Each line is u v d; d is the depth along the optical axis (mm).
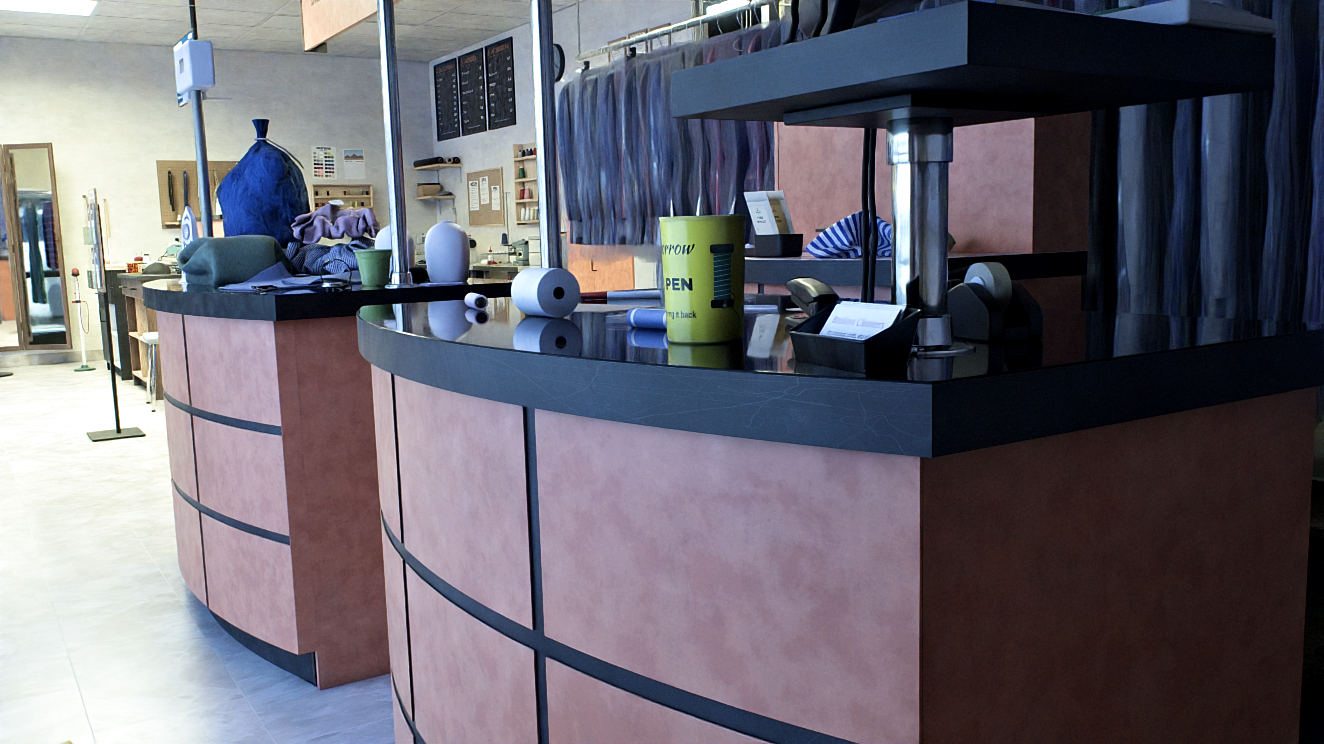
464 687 1316
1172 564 1017
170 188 10187
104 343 9068
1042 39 764
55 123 9704
